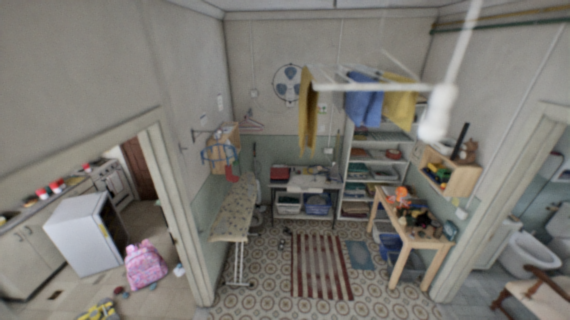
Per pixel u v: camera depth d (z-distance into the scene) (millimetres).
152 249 2440
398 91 1113
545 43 1323
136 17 1109
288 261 2724
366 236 3066
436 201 2280
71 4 784
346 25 2394
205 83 2004
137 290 2419
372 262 2694
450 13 2115
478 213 1751
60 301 2322
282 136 3081
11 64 621
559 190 2433
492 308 2186
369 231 3124
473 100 1840
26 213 2261
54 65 733
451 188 1835
